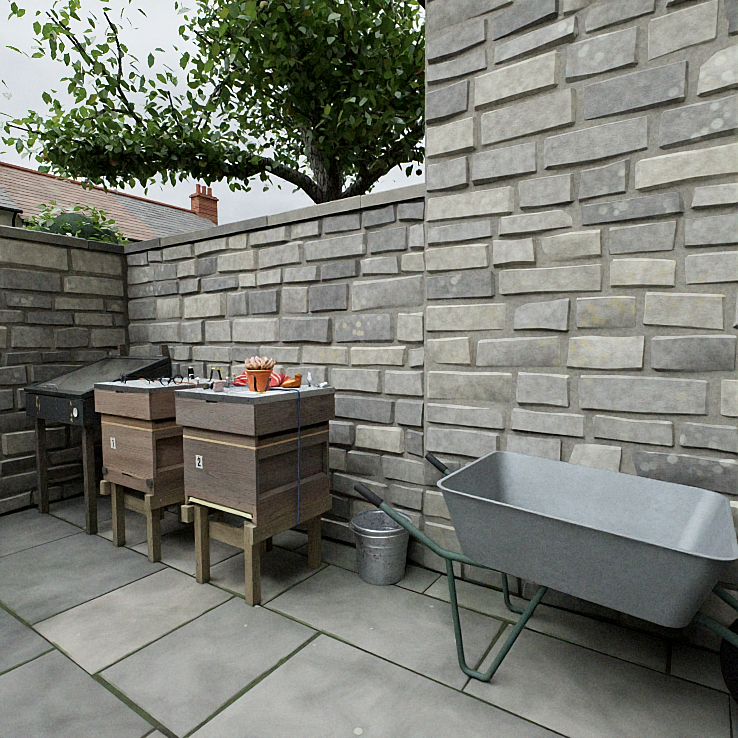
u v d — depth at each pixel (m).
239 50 2.805
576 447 1.884
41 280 3.164
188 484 2.148
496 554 1.466
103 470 2.545
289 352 2.729
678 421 1.691
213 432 2.030
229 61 2.693
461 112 2.070
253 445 1.896
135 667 1.608
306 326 2.634
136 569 2.303
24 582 2.182
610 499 1.751
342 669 1.595
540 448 1.951
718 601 1.643
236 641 1.746
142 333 3.536
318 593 2.076
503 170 1.966
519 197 1.939
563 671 1.581
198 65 2.720
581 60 1.791
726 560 1.107
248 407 1.871
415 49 2.826
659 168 1.670
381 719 1.383
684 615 1.210
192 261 3.170
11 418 3.052
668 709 1.416
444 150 2.109
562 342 1.893
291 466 2.102
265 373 2.049
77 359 3.373
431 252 2.165
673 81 1.634
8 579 2.211
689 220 1.638
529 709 1.419
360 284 2.431
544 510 1.859
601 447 1.828
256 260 2.852
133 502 2.520
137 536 2.693
